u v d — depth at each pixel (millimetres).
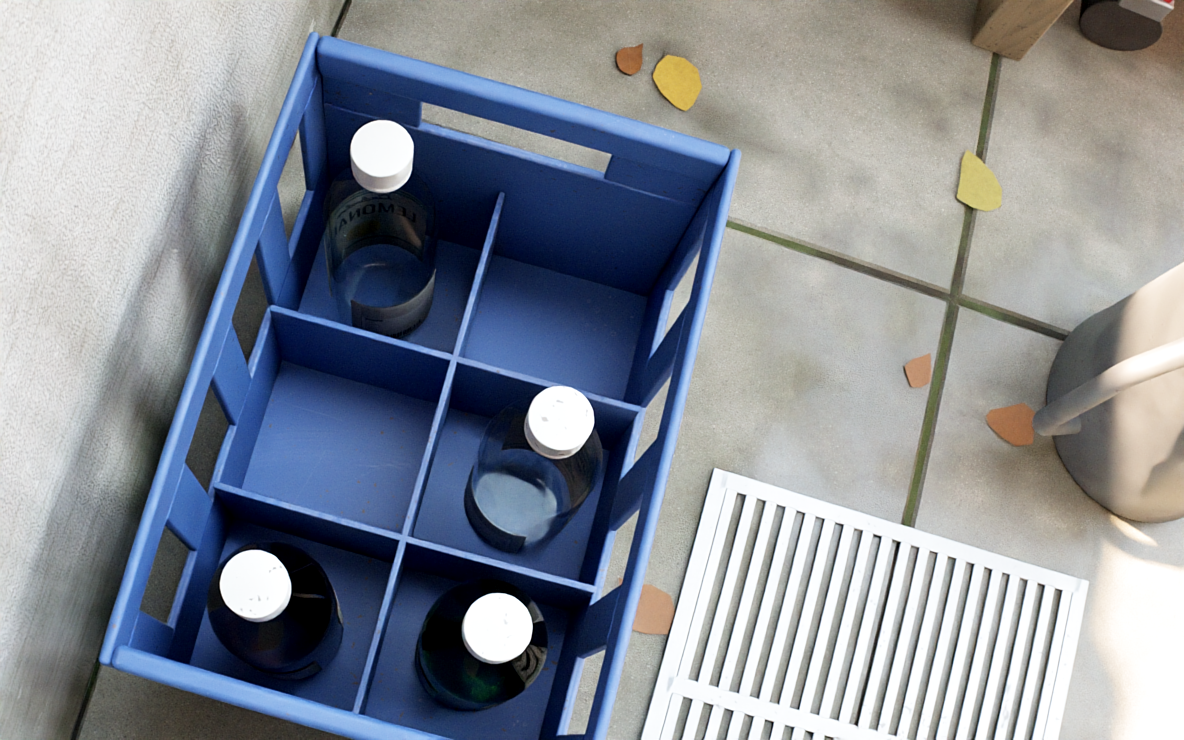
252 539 864
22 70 458
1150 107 1061
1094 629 931
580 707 872
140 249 679
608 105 994
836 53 1032
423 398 899
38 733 742
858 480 938
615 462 861
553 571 884
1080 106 1051
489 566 775
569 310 934
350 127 797
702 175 733
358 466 886
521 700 858
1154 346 829
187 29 636
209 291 864
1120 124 1051
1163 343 818
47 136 503
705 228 749
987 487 950
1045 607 925
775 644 894
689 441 931
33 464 607
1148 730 915
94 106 544
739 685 889
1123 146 1046
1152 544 954
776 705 883
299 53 900
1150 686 924
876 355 966
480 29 998
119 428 743
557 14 1010
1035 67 1055
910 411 957
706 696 879
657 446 689
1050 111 1045
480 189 838
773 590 904
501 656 618
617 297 941
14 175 482
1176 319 806
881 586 919
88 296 617
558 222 857
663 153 720
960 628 914
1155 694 923
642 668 884
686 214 799
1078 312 998
